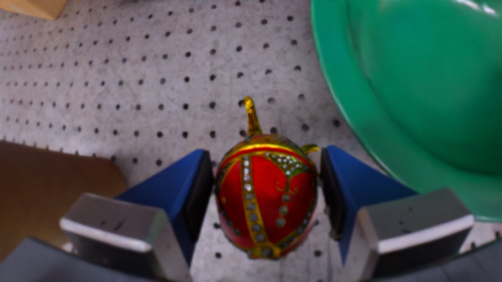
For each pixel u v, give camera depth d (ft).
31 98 0.727
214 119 0.620
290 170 0.225
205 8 0.803
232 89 0.655
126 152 0.598
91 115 0.667
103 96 0.695
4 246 0.181
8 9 0.987
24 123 0.676
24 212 0.234
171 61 0.724
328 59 0.393
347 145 0.538
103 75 0.734
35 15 0.919
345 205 0.166
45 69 0.785
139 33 0.795
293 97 0.620
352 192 0.165
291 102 0.615
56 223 0.287
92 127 0.646
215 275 0.413
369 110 0.346
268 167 0.221
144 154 0.591
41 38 0.872
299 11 0.744
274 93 0.633
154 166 0.572
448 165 0.293
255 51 0.701
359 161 0.210
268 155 0.238
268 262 0.420
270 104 0.620
